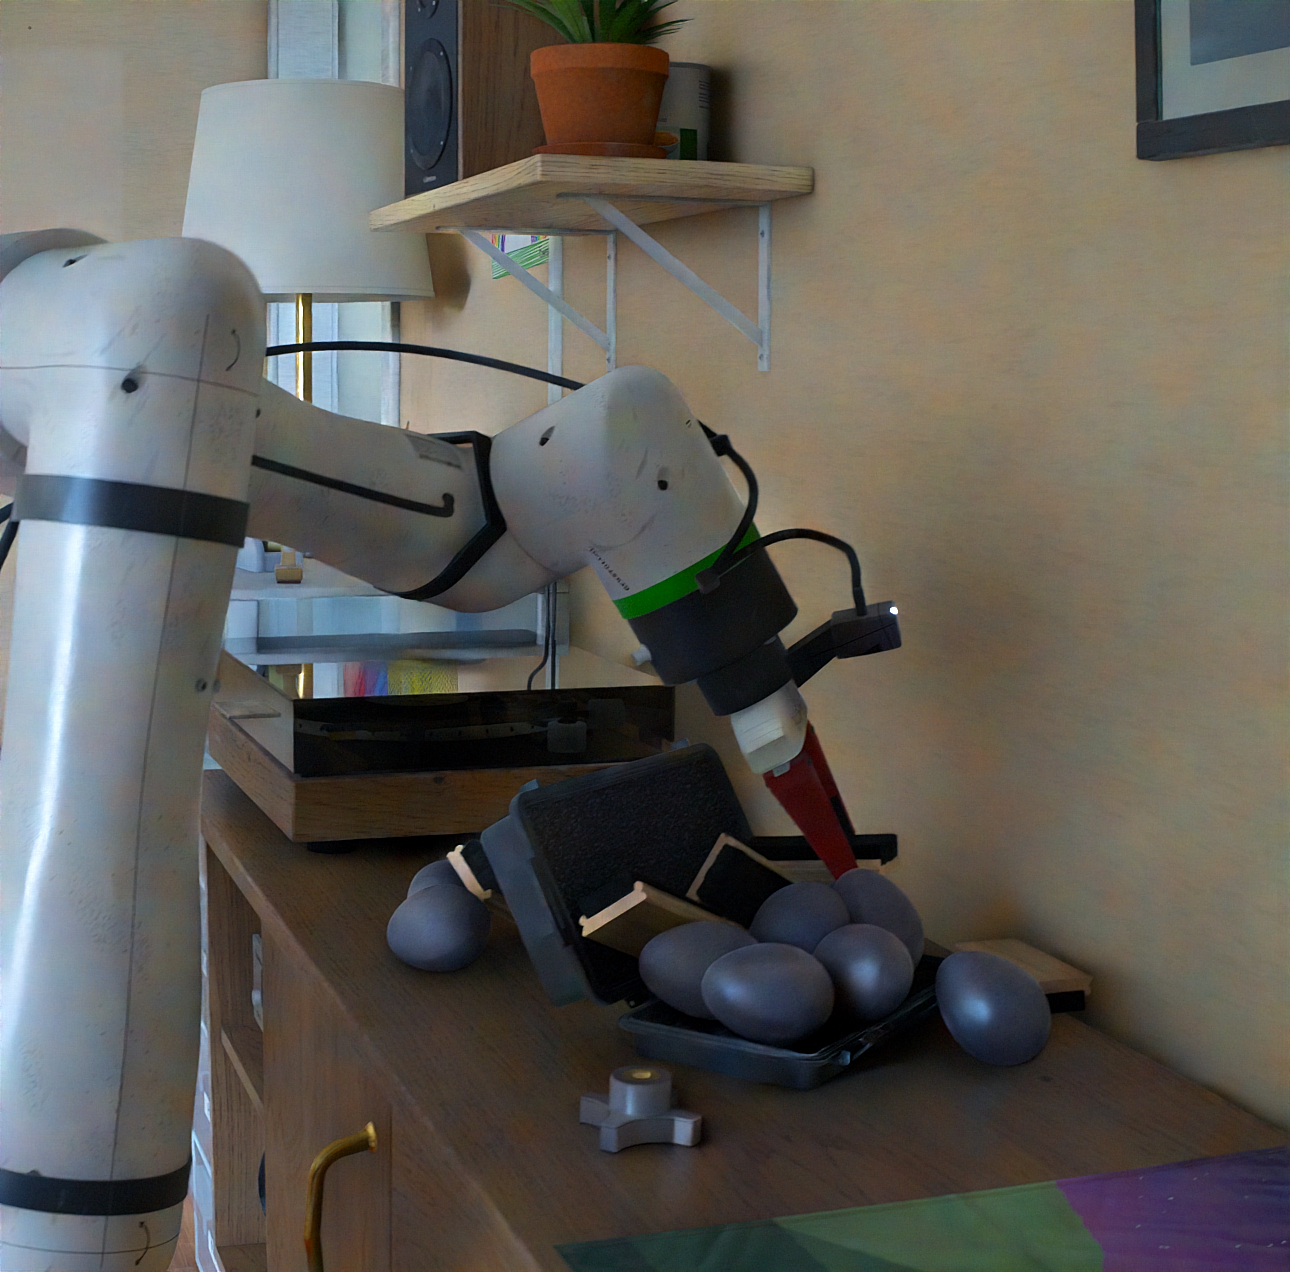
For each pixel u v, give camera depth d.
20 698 0.937
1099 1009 1.298
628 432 1.263
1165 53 1.147
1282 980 1.107
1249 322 1.111
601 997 1.237
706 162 1.636
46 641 0.925
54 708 0.924
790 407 1.736
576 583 2.312
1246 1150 1.051
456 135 1.941
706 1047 1.199
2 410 0.977
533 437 1.304
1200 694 1.180
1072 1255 0.927
